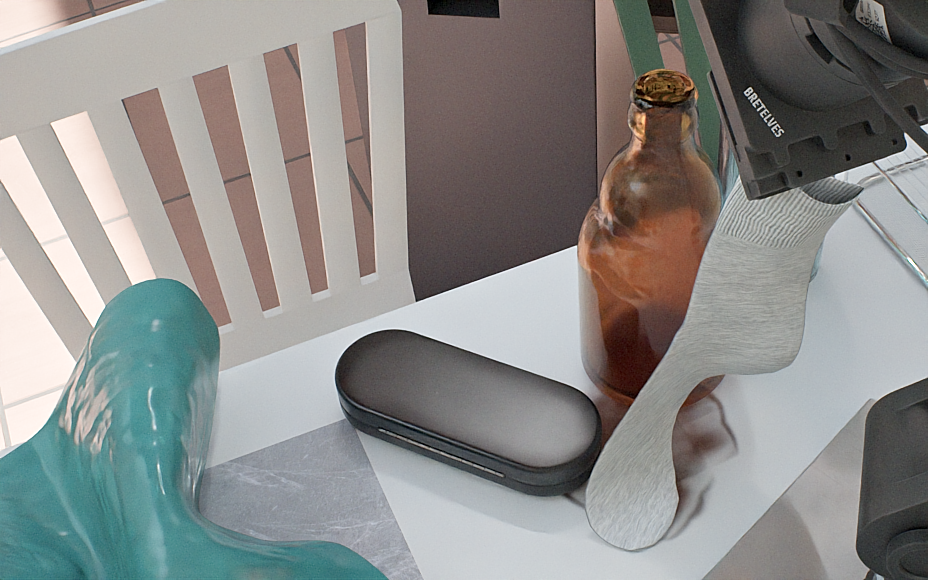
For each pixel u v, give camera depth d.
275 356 0.792
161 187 2.024
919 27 0.349
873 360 0.758
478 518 0.703
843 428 0.717
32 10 2.405
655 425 0.702
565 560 0.682
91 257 1.047
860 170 0.848
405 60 1.488
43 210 2.008
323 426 0.752
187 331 0.711
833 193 0.560
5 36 2.353
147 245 1.061
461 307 0.809
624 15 1.119
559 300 0.808
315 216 1.953
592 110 1.489
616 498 0.696
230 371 0.787
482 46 1.452
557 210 1.617
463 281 1.750
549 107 1.498
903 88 0.459
